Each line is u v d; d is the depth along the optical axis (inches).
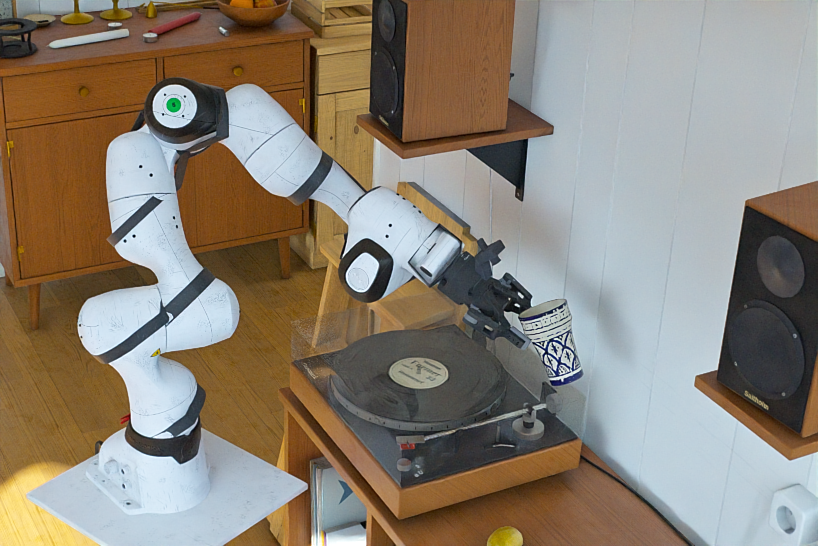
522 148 95.95
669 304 84.64
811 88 70.45
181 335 86.80
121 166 86.85
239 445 135.06
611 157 87.16
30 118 140.82
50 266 148.98
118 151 87.14
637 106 83.77
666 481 88.42
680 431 86.07
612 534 85.75
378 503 87.58
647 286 86.33
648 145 83.53
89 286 162.22
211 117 85.93
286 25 152.53
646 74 82.39
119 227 86.38
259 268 167.98
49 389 142.41
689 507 86.71
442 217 107.01
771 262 58.98
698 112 78.78
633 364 89.28
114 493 92.89
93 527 90.18
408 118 87.47
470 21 86.22
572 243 93.01
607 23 84.88
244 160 88.11
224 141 88.34
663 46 80.46
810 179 71.75
